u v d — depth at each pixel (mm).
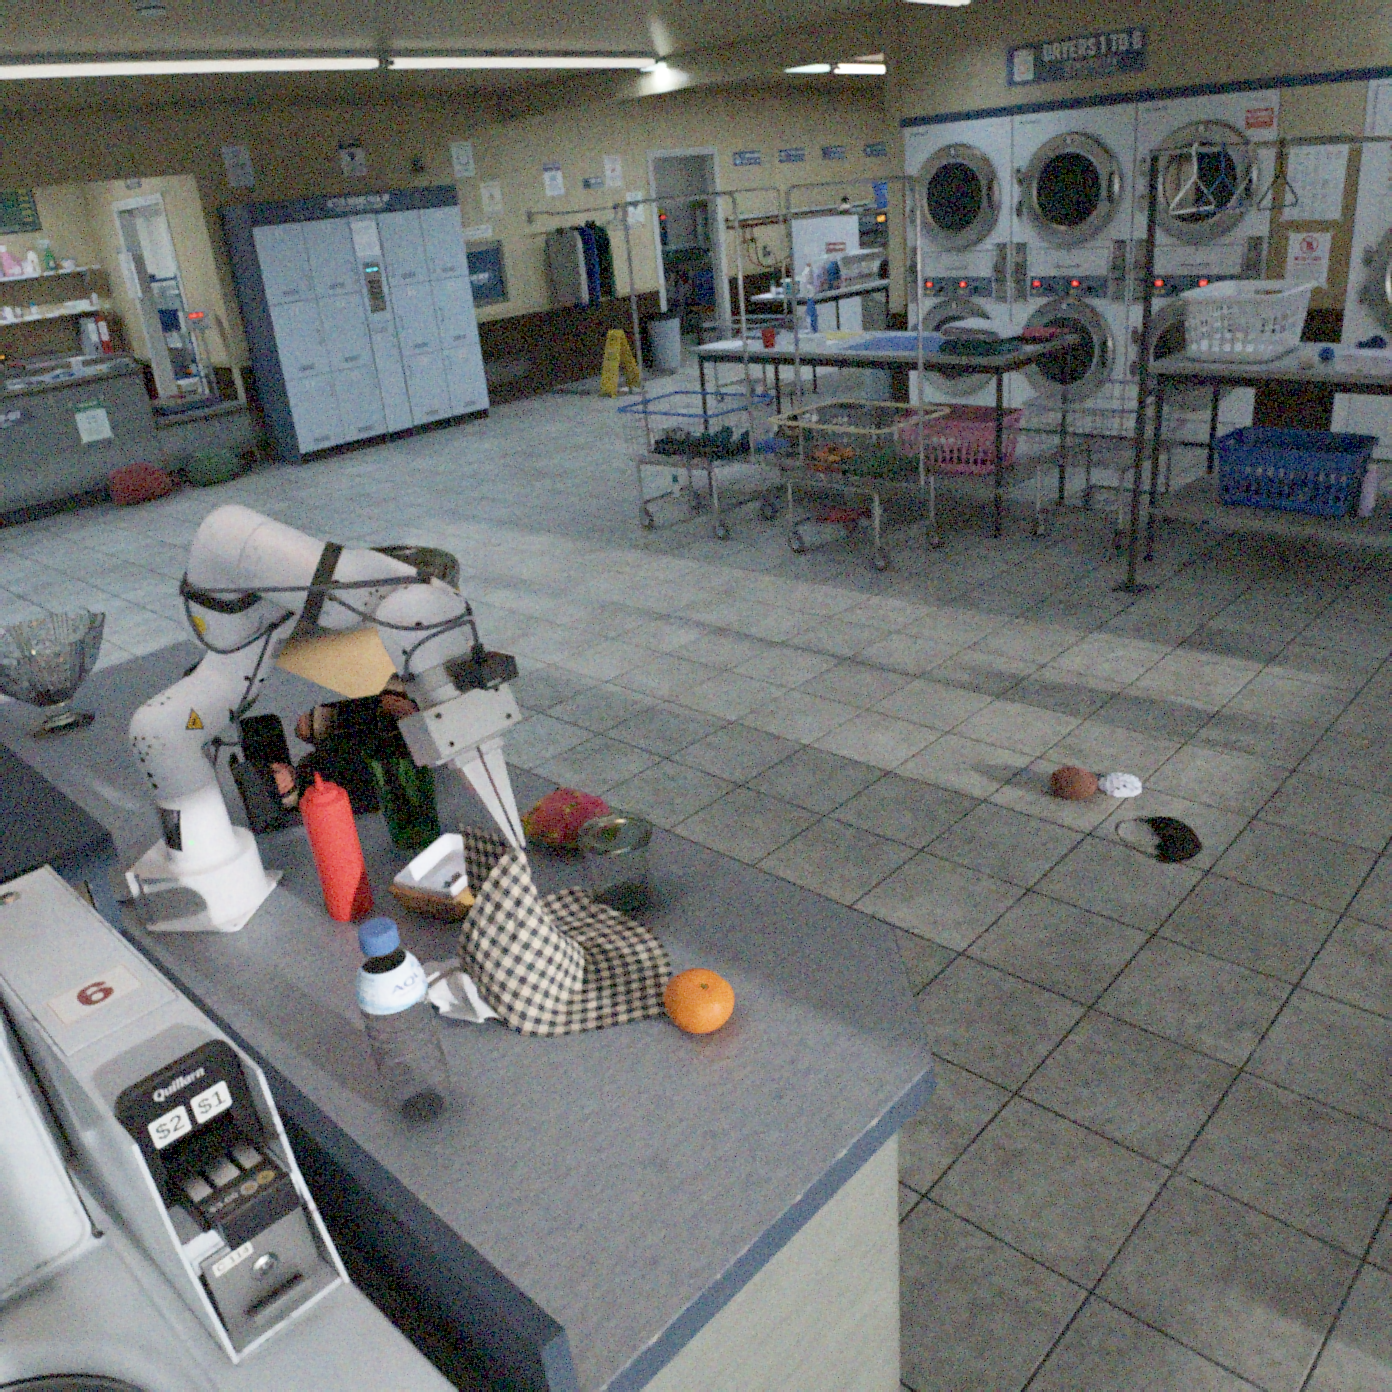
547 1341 740
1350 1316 1714
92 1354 856
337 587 1100
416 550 2914
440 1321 869
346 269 8764
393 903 1397
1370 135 3548
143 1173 773
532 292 10672
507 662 1101
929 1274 1871
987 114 6996
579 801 1444
